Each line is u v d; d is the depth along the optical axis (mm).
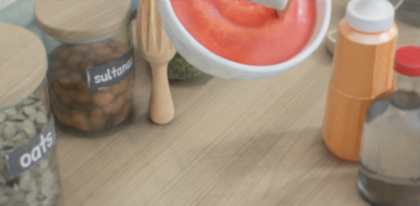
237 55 482
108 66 845
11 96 691
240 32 485
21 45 737
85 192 832
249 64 482
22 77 703
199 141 888
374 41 779
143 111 927
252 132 899
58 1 848
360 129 832
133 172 853
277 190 832
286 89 956
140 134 898
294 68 986
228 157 869
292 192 830
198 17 482
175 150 878
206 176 848
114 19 824
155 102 891
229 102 938
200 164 861
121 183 841
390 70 806
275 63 487
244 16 489
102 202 821
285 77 973
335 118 838
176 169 856
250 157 869
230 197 825
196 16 482
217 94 950
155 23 826
